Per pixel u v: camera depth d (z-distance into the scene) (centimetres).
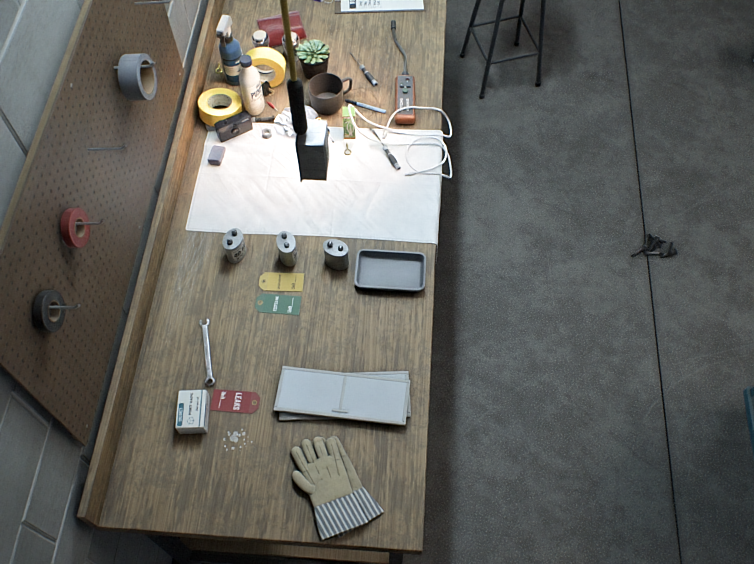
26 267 152.4
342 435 204.3
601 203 348.4
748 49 393.0
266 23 277.7
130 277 217.0
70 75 166.4
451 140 366.8
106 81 185.6
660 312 321.6
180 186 244.0
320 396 207.2
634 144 365.3
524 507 283.7
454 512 283.1
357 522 191.0
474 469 290.7
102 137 185.3
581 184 353.6
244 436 204.5
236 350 216.5
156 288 226.4
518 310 322.8
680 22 402.8
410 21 278.2
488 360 312.1
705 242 337.9
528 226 342.9
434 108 256.3
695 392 304.5
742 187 351.8
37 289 157.5
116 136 193.8
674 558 274.5
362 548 192.0
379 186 243.0
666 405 302.0
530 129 369.5
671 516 281.6
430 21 278.1
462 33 400.7
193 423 201.1
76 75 169.3
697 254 335.0
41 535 173.0
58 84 164.4
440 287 328.5
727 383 306.2
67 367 173.8
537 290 327.3
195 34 264.7
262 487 197.9
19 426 159.0
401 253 228.1
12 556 160.0
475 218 345.2
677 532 279.4
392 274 227.3
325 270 228.7
